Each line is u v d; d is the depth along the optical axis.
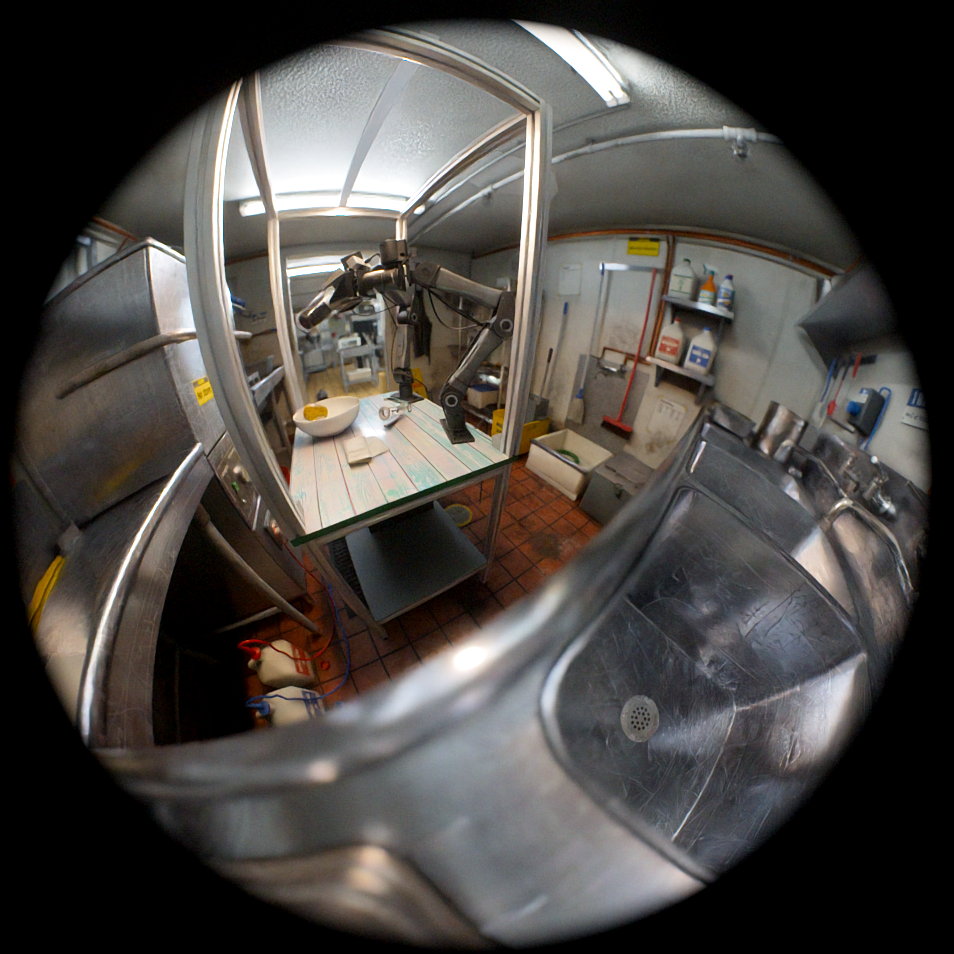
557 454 1.611
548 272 1.489
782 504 0.295
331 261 1.743
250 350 1.414
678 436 1.211
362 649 0.777
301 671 0.567
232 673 0.514
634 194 0.472
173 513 0.207
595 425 1.779
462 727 0.085
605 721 0.244
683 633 0.316
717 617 0.249
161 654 0.263
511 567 1.166
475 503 1.558
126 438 0.173
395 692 0.072
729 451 0.639
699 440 0.479
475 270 2.126
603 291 1.224
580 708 0.272
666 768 0.136
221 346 0.154
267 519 0.643
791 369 0.420
